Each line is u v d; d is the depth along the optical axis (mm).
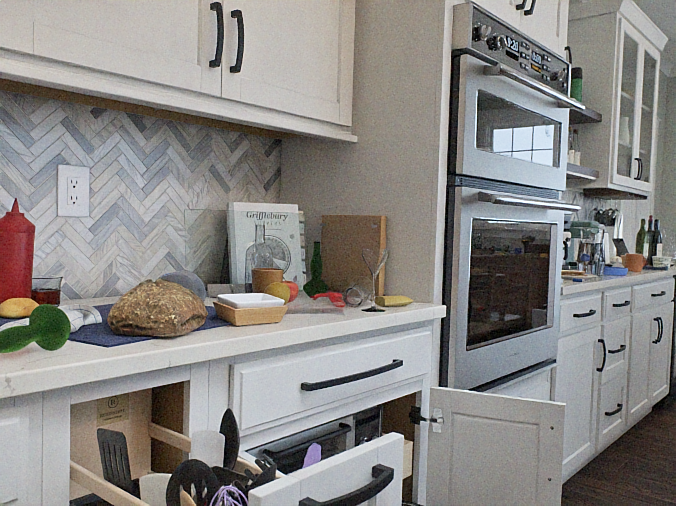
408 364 1537
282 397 1199
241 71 1478
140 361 932
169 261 1714
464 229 1661
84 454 1023
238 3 1449
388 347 1466
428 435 1616
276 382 1184
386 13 1737
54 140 1452
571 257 3419
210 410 1092
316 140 1919
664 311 3599
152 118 1648
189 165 1747
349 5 1756
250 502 611
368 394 1425
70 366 849
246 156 1907
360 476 724
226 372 1115
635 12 3801
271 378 1174
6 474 811
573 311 2426
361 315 1394
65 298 1493
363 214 1804
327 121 1719
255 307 1209
